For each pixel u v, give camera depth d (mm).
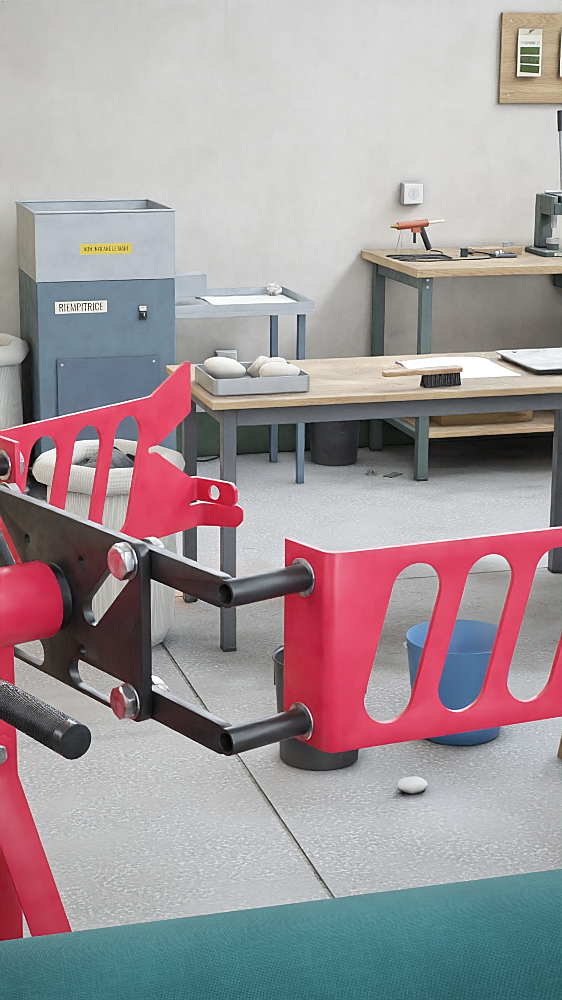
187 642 5342
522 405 5340
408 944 1407
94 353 6881
